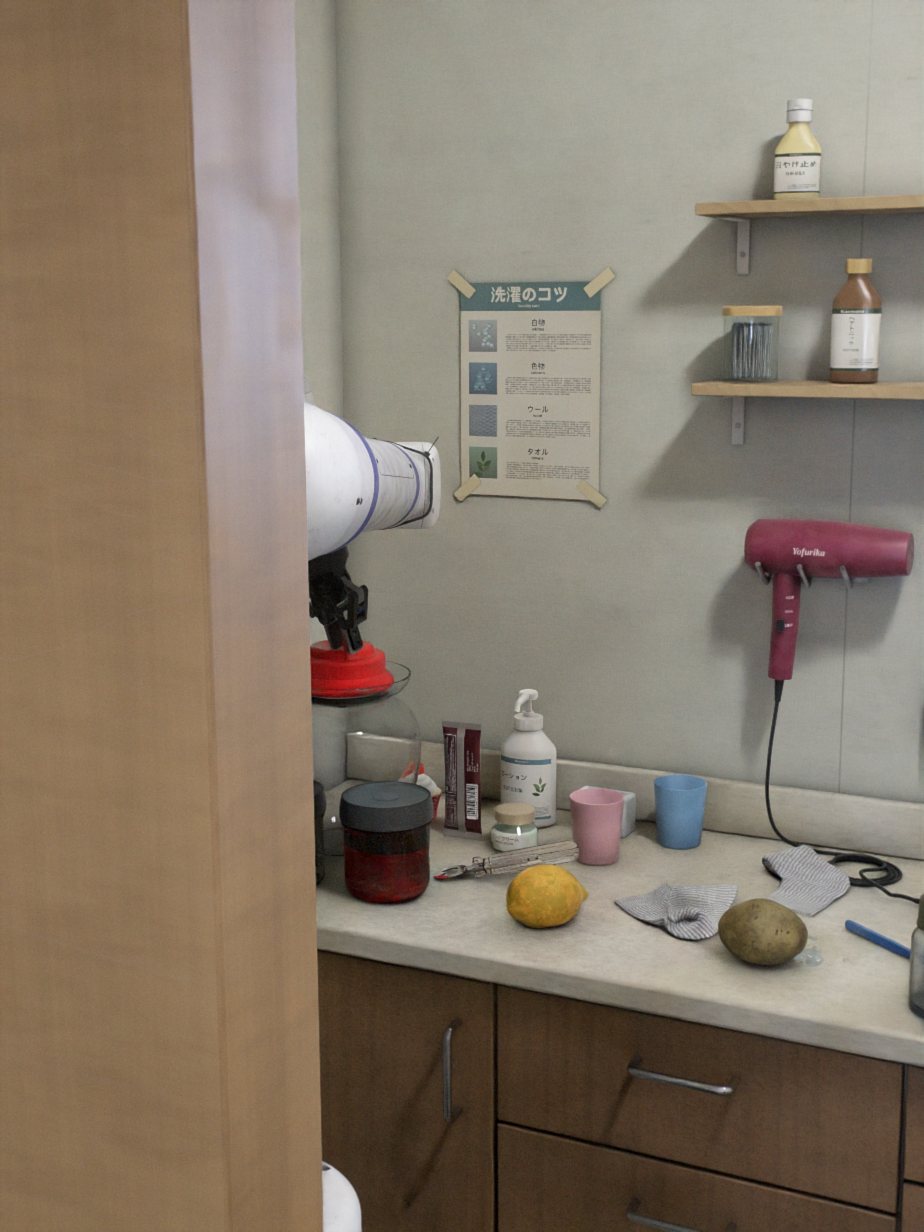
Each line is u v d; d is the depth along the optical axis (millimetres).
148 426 253
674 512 2172
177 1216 279
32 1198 294
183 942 268
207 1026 269
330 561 1995
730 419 2117
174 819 264
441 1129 1882
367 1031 1904
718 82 2049
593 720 2278
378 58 2245
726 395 1992
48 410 261
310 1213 300
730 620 2165
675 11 2057
